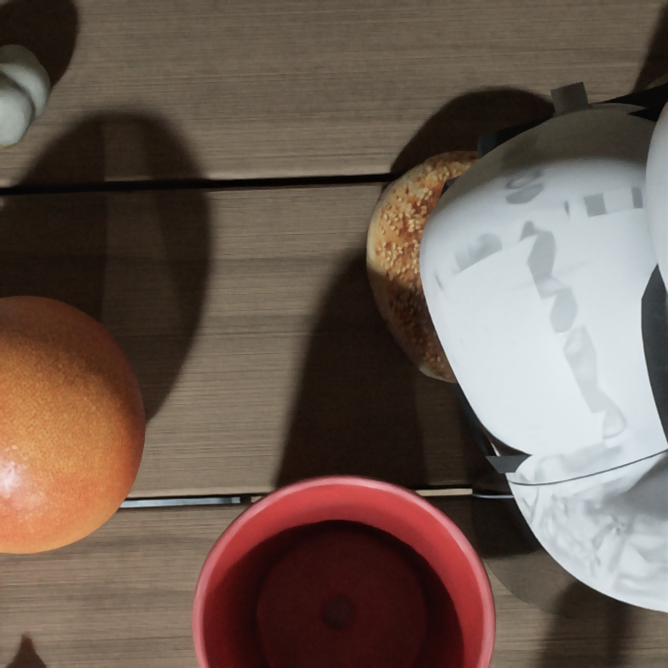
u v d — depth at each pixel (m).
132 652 0.694
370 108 0.726
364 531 0.690
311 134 0.724
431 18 0.731
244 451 0.705
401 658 0.686
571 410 0.398
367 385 0.709
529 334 0.393
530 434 0.408
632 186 0.387
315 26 0.731
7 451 0.609
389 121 0.725
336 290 0.715
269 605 0.688
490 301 0.395
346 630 0.686
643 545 0.387
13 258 0.716
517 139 0.417
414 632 0.688
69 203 0.719
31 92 0.693
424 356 0.687
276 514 0.624
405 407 0.708
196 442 0.706
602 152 0.392
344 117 0.725
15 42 0.729
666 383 0.370
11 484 0.612
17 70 0.692
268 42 0.729
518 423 0.408
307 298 0.714
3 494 0.614
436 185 0.686
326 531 0.691
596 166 0.390
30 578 0.698
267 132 0.724
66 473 0.617
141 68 0.728
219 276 0.715
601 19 0.731
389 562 0.692
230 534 0.605
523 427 0.408
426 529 0.627
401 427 0.707
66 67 0.728
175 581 0.698
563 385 0.395
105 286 0.715
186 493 0.704
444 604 0.662
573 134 0.402
